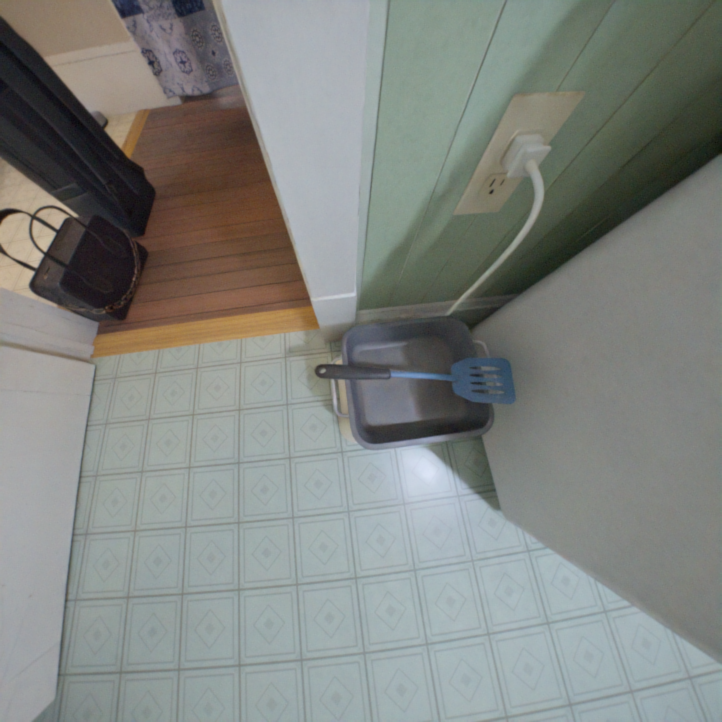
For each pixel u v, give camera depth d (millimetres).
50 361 516
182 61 934
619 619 416
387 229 282
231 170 904
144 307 694
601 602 426
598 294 238
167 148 980
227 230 789
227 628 432
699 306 165
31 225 444
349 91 138
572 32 129
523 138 179
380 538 480
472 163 208
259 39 112
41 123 489
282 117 147
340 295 398
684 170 231
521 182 233
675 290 178
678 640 400
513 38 130
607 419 242
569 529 301
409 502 502
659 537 203
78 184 582
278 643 423
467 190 234
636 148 204
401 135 180
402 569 460
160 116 1082
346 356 334
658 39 133
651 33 130
